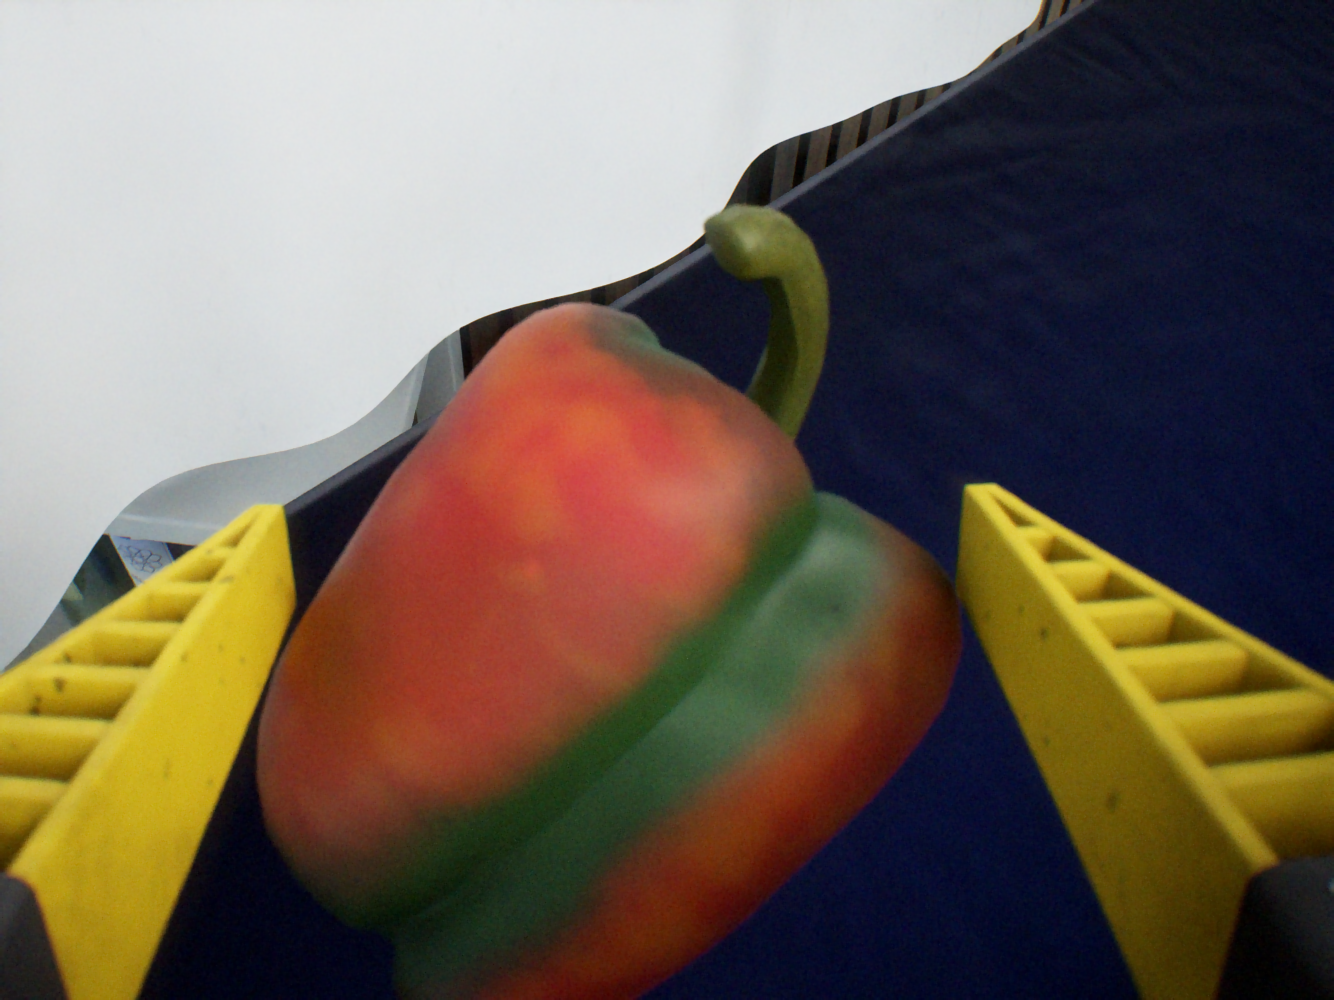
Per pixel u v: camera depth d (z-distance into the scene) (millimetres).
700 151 421
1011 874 270
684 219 438
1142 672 93
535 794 117
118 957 88
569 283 432
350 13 306
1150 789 83
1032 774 289
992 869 271
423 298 400
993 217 453
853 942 262
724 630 118
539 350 133
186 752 107
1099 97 509
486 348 1036
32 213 295
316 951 269
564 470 121
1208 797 74
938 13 493
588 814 118
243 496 589
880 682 120
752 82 446
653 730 118
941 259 437
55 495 338
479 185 387
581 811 119
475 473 125
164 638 113
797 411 144
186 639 111
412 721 119
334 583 138
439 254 395
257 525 139
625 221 421
